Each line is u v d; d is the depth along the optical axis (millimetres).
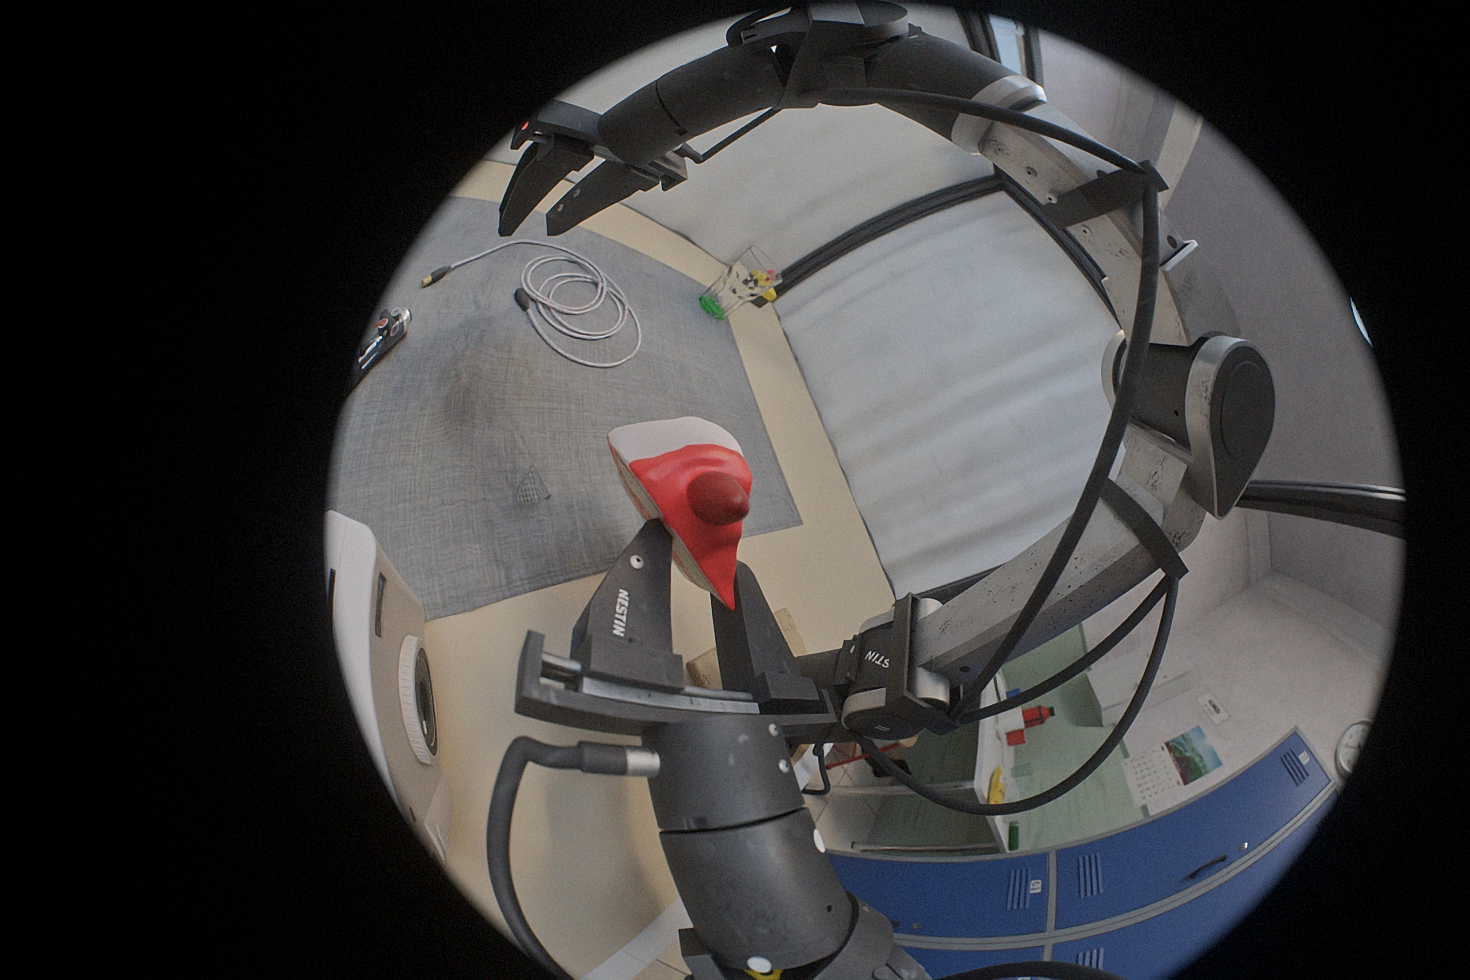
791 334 726
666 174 94
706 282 450
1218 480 80
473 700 70
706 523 137
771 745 92
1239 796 210
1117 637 135
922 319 607
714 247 477
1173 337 76
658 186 256
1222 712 707
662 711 80
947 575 678
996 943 267
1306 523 588
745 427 435
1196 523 110
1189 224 494
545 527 157
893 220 532
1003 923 322
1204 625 1279
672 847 54
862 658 242
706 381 382
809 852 68
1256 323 507
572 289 185
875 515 714
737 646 143
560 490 174
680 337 352
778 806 75
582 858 73
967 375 604
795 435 572
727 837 59
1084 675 1680
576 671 66
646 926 64
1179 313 64
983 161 374
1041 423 558
